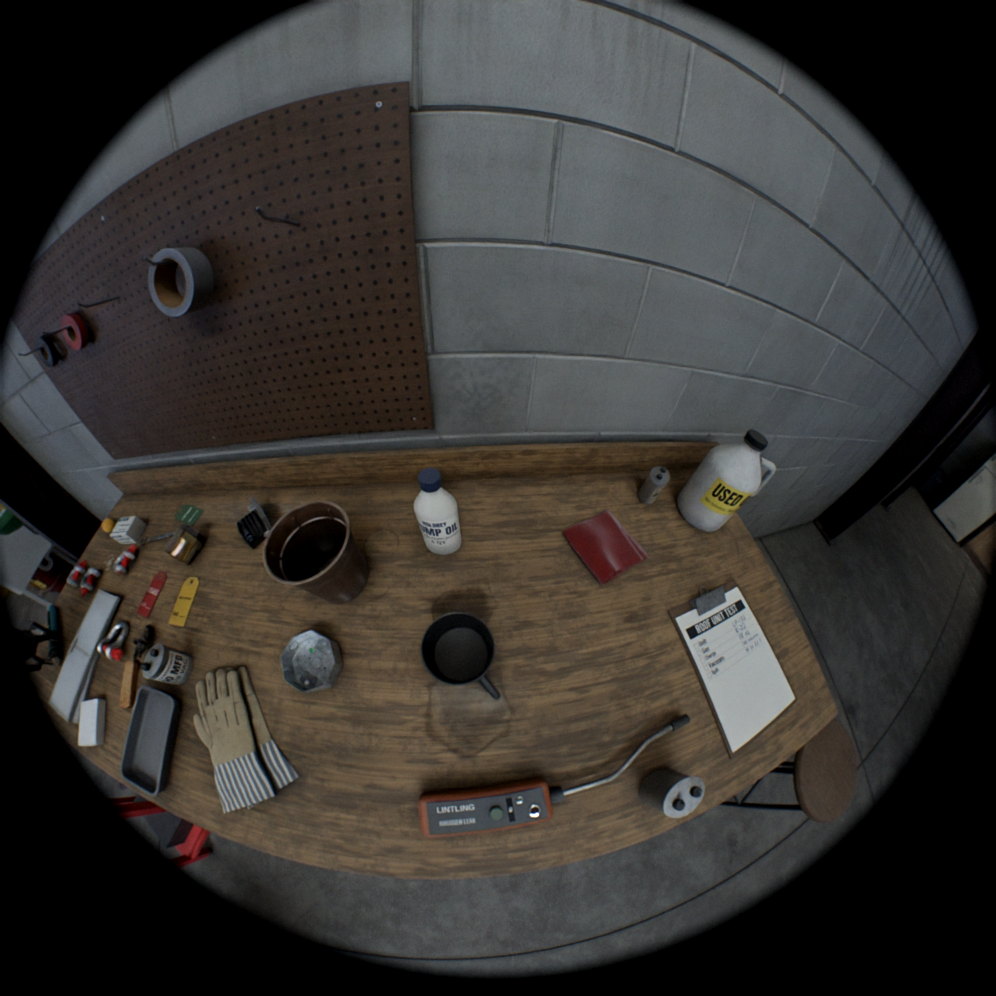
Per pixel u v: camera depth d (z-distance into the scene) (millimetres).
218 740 230
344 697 348
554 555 563
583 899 369
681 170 258
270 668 356
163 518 536
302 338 405
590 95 189
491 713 354
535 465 688
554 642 438
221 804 168
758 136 181
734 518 633
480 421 622
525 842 210
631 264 387
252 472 599
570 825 225
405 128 207
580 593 504
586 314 458
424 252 362
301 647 393
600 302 441
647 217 325
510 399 586
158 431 461
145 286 242
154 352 331
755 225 302
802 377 566
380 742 307
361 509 625
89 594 317
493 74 170
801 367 540
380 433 615
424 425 583
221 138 143
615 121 216
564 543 584
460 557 554
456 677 390
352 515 611
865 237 239
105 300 203
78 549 589
